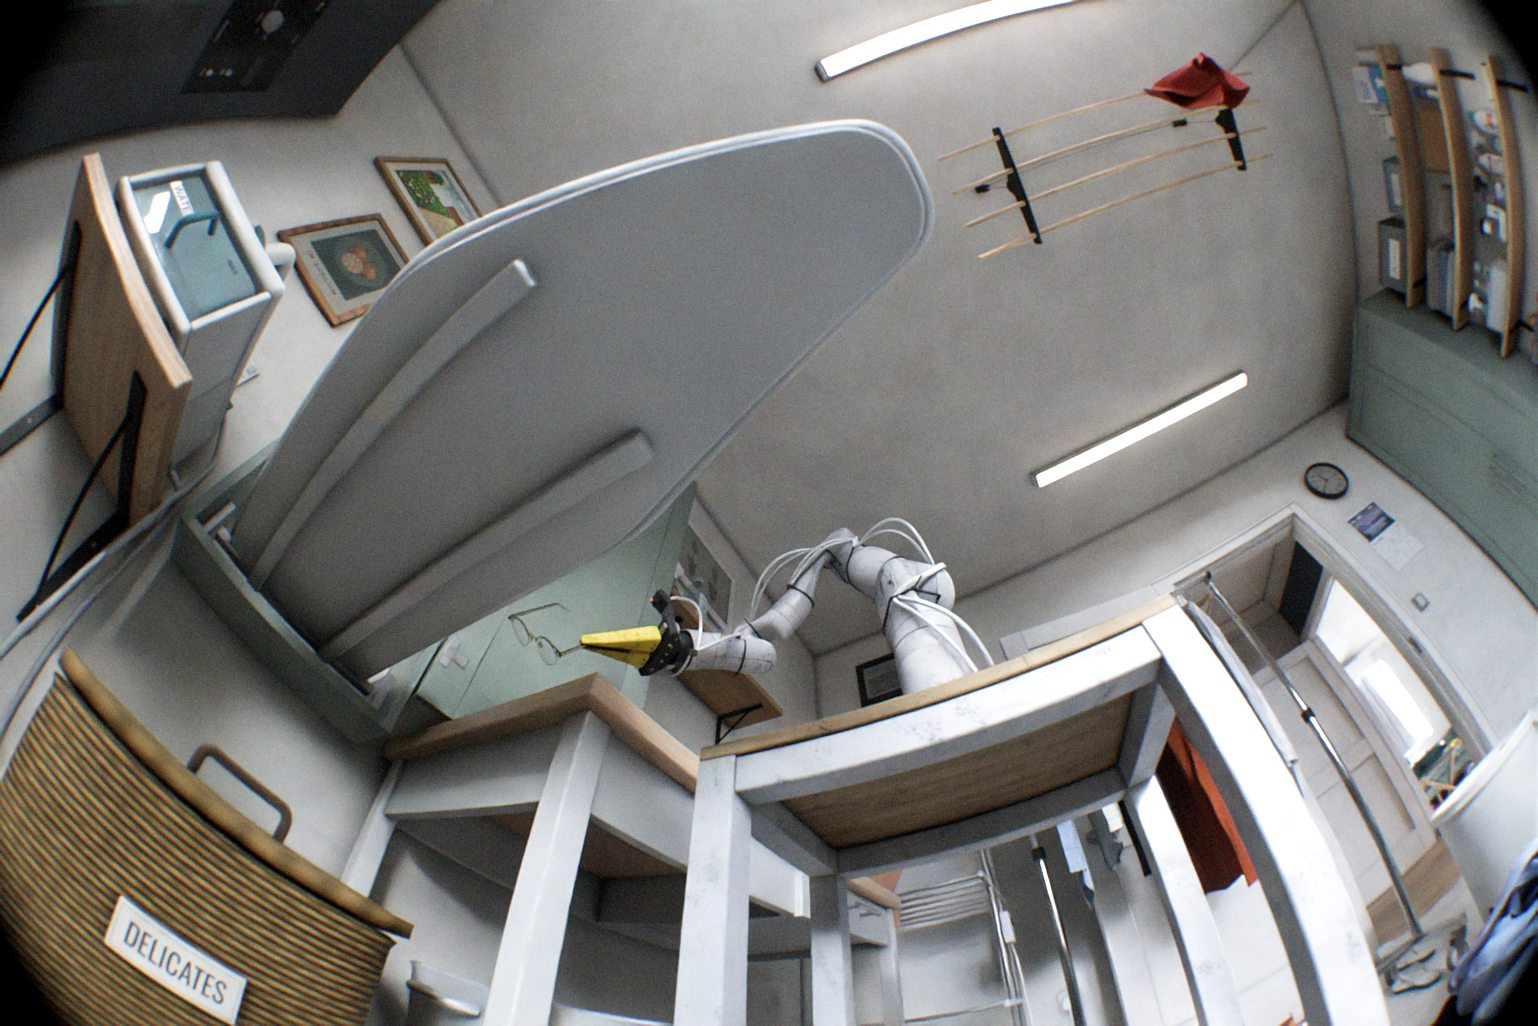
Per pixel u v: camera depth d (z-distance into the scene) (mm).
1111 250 1731
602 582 1128
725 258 317
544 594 954
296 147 726
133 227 174
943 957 1422
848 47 1365
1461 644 739
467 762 561
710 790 410
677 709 1559
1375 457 1585
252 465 485
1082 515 2500
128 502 306
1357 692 1930
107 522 294
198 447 450
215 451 479
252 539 458
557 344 348
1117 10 1108
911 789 481
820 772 384
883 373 2101
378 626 505
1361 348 1447
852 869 543
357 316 890
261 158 618
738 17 1300
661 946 973
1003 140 1245
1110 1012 933
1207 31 1038
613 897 849
